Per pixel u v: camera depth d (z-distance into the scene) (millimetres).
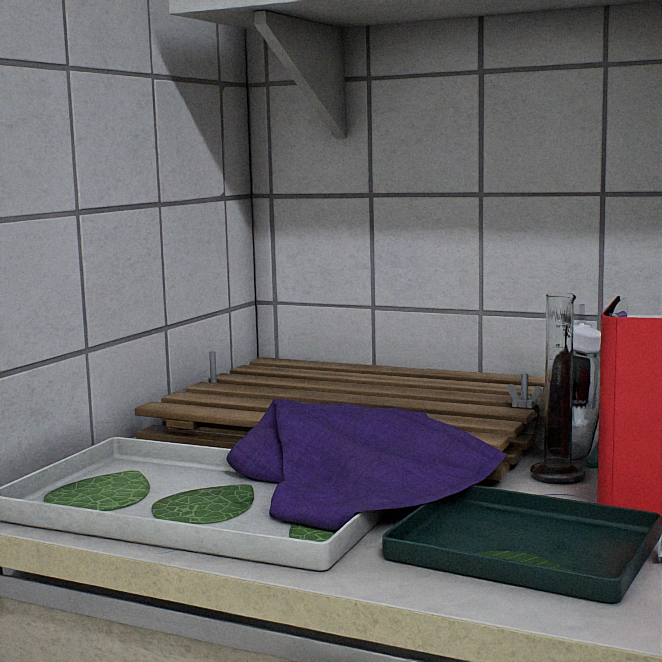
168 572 804
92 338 1106
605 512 857
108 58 1105
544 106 1207
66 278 1062
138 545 847
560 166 1211
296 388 1217
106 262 1120
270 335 1427
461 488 908
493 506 907
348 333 1372
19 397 1008
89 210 1092
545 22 1190
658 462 848
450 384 1201
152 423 1216
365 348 1365
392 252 1324
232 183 1354
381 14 1181
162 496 959
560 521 869
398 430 995
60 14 1032
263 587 767
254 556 803
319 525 854
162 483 997
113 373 1143
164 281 1226
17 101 984
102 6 1092
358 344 1369
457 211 1276
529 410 1074
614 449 859
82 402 1097
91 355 1106
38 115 1011
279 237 1394
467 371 1307
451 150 1266
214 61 1298
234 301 1375
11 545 875
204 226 1297
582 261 1219
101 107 1099
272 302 1418
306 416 997
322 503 896
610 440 859
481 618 700
